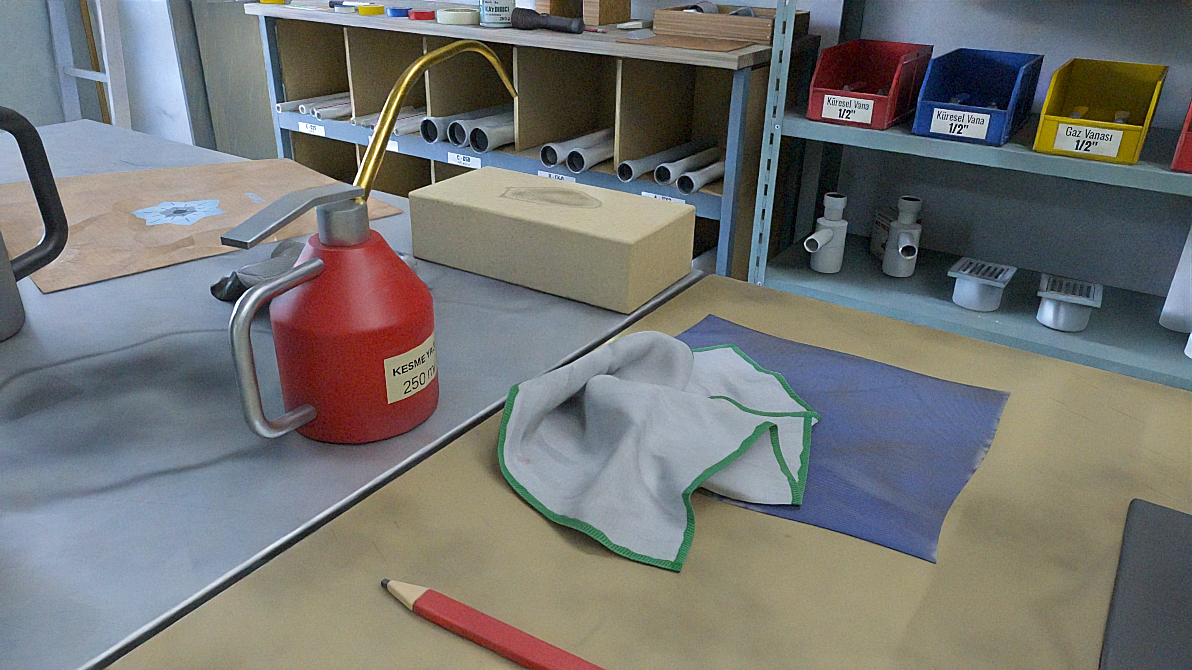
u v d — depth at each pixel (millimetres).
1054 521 438
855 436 506
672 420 473
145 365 569
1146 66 1478
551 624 368
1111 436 513
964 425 520
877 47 1712
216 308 654
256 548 408
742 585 392
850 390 556
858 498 452
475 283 708
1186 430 521
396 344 474
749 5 1972
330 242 469
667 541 416
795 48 1799
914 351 610
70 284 687
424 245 744
